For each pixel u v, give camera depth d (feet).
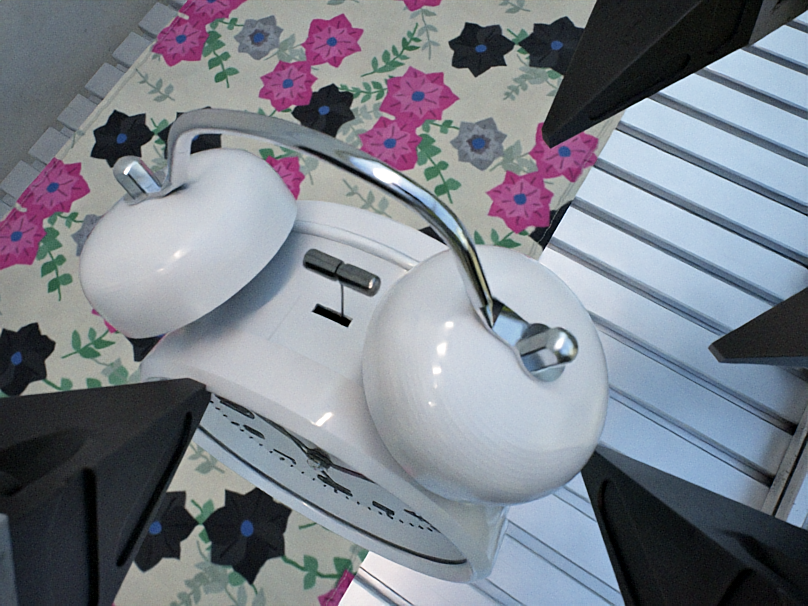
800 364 0.368
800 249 1.375
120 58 1.738
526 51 1.612
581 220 1.448
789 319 0.352
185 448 0.331
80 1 1.988
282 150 1.586
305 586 1.247
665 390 1.306
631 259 1.405
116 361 1.443
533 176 1.494
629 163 1.483
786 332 0.352
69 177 1.622
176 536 1.303
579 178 1.480
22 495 0.174
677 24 0.415
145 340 1.453
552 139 0.473
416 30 1.667
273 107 1.631
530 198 1.476
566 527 1.238
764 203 1.418
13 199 1.666
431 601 1.219
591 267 1.449
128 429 0.248
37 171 1.641
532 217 1.459
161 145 1.626
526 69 1.594
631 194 1.457
